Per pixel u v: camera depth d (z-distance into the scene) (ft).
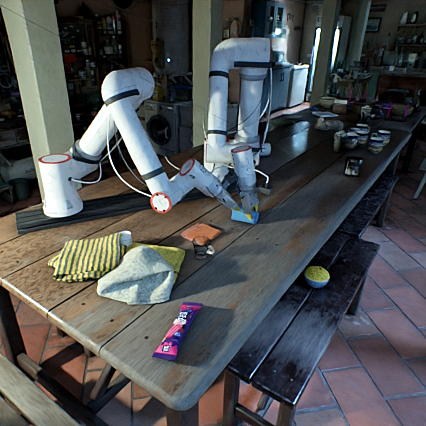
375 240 9.609
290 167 6.908
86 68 13.824
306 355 4.278
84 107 13.508
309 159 7.366
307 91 28.509
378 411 5.246
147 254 3.644
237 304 3.391
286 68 24.116
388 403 5.367
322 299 5.183
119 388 4.887
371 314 7.064
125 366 2.759
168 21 13.477
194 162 4.178
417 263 8.696
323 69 18.173
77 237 4.430
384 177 9.679
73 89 13.813
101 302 3.386
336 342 6.408
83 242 4.068
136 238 4.428
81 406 4.547
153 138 15.422
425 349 6.301
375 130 9.703
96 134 4.507
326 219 4.988
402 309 7.207
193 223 4.808
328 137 8.946
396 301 7.422
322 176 6.493
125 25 14.953
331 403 5.343
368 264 6.000
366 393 5.502
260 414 4.667
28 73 6.337
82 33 13.435
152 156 3.981
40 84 6.380
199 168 4.214
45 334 6.435
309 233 4.628
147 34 16.048
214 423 5.040
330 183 6.195
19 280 3.652
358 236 6.867
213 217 4.977
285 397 3.778
